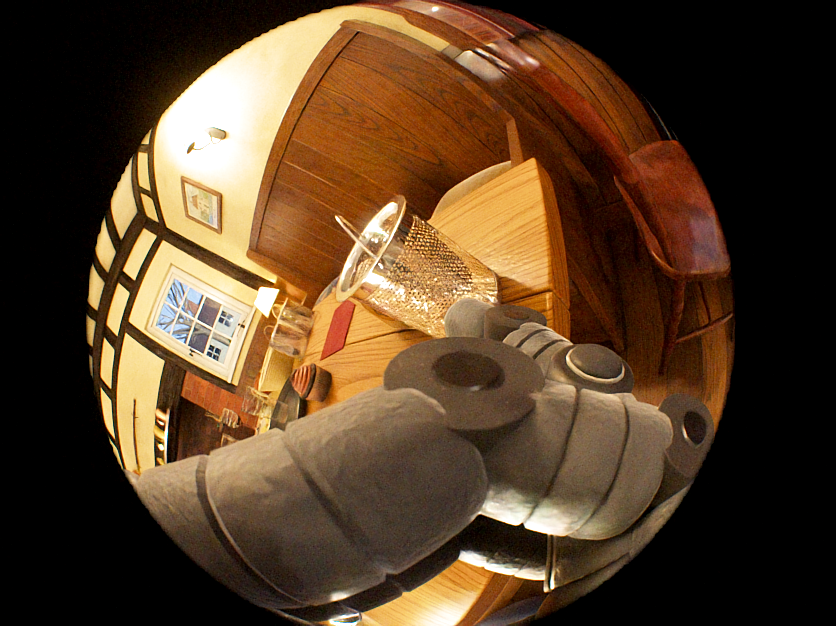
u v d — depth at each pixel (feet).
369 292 0.533
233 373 6.279
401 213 0.476
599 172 1.983
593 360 0.174
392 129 2.219
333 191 3.271
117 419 2.724
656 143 0.809
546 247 0.576
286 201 3.572
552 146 1.987
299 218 3.950
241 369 6.455
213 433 7.089
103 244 1.893
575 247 1.405
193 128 1.893
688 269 0.707
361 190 3.186
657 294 1.873
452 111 1.876
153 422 4.088
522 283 0.604
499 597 1.476
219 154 2.653
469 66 1.398
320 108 1.978
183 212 4.194
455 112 1.880
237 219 4.397
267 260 5.428
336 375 1.358
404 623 0.285
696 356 1.212
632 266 2.257
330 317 1.945
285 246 4.869
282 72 1.466
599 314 1.705
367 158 2.657
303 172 2.964
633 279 2.215
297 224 4.115
